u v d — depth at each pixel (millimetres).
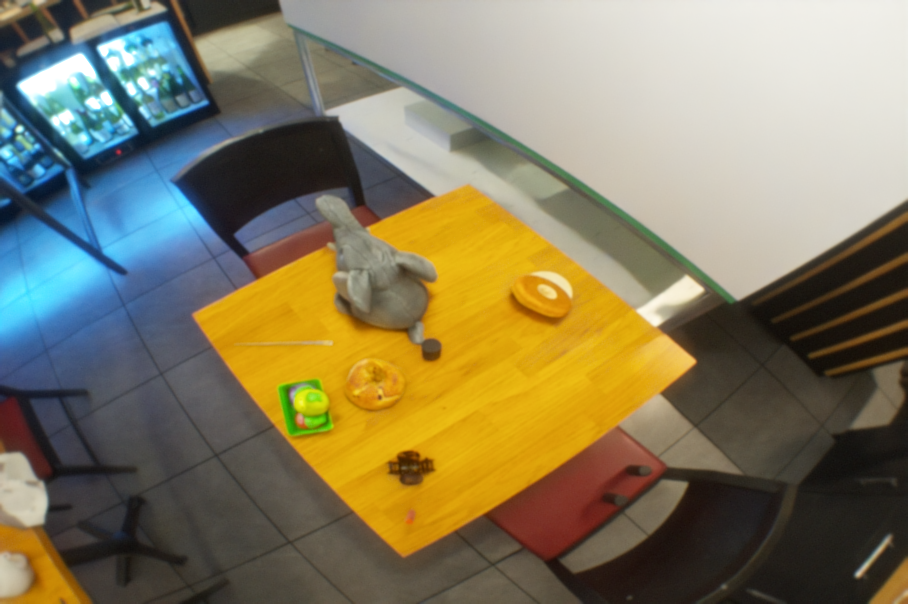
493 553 1212
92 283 1662
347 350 784
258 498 1279
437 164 1703
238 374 755
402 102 1923
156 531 1186
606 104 657
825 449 1354
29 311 1585
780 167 490
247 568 1150
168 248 1754
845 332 1259
